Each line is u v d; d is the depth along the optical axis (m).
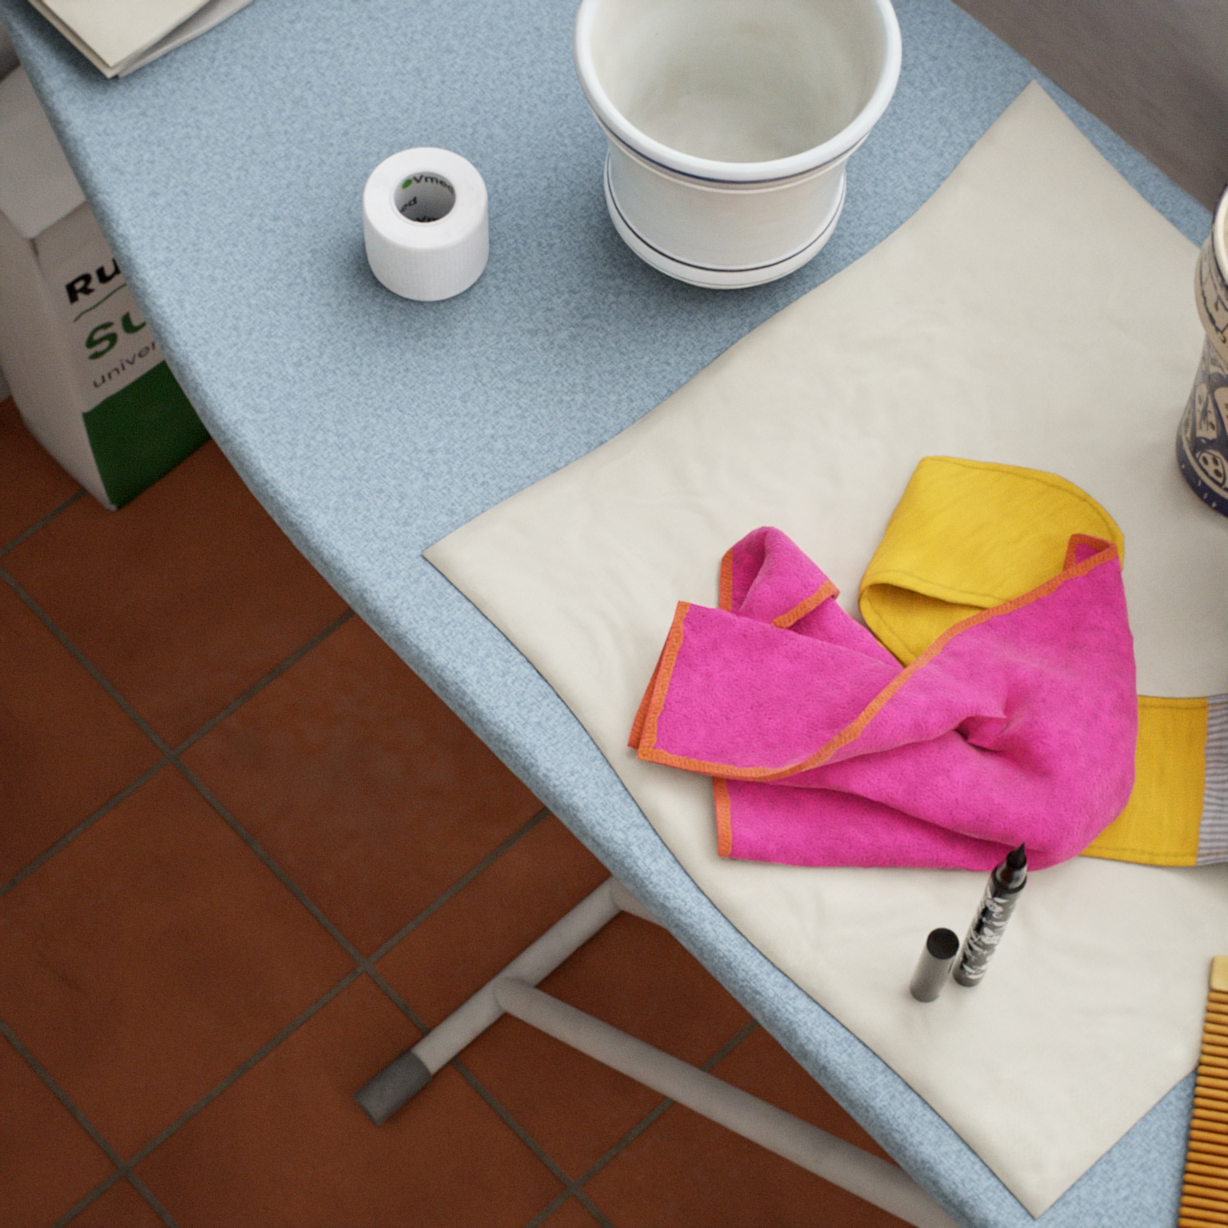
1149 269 0.983
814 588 0.898
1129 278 0.981
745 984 0.865
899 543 0.915
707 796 0.890
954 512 0.922
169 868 1.827
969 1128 0.842
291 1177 1.736
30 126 1.659
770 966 0.865
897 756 0.876
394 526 0.932
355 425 0.949
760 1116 1.454
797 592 0.897
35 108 1.664
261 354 0.961
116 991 1.788
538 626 0.915
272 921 1.812
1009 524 0.930
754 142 0.978
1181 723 0.900
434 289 0.964
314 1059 1.771
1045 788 0.867
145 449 1.905
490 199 0.992
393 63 1.018
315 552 0.932
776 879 0.877
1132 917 0.874
